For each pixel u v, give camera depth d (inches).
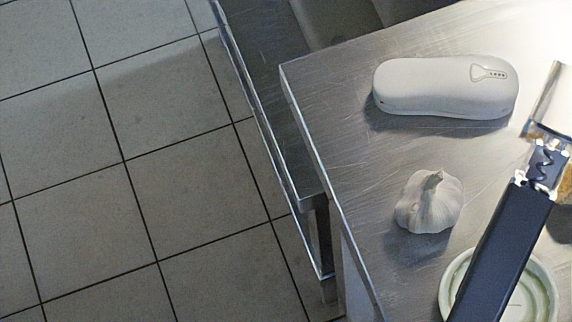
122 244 78.50
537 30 43.27
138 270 77.60
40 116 83.26
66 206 80.02
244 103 82.62
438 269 39.44
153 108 82.93
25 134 82.70
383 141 41.69
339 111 42.34
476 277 25.21
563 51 42.81
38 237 79.14
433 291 39.11
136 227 78.98
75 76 84.56
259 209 78.93
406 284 39.28
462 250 39.68
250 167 80.46
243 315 75.73
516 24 43.44
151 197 79.88
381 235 40.12
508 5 43.83
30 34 86.37
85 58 85.14
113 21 86.39
